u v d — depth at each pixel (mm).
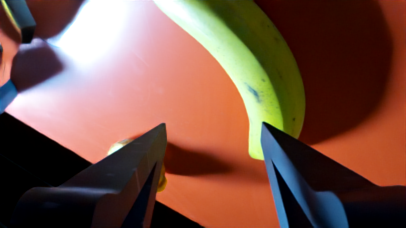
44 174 3653
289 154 111
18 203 76
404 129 212
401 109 203
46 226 73
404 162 230
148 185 124
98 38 288
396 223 71
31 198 77
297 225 112
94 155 464
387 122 214
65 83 366
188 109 299
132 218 116
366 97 209
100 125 396
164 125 141
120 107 348
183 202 437
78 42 305
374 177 253
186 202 433
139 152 115
